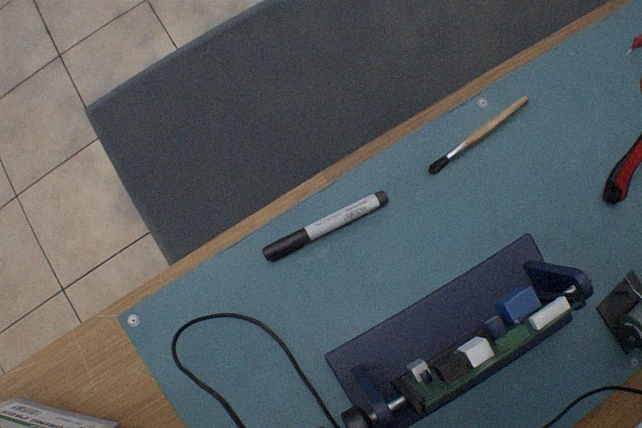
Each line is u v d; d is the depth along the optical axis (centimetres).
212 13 152.0
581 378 57.8
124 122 147.3
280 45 150.8
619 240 59.8
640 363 58.1
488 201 59.8
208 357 57.2
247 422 56.5
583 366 58.0
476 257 59.1
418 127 60.8
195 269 58.2
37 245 143.2
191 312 57.7
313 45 151.0
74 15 151.2
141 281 143.0
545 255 59.3
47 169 145.7
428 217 59.5
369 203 58.0
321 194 59.5
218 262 58.4
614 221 60.0
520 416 57.2
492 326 45.4
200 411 56.5
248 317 57.4
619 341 57.9
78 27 150.8
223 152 147.0
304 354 57.5
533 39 153.4
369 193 59.6
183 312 57.7
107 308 57.7
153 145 146.7
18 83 148.5
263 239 58.8
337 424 56.4
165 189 145.5
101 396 56.5
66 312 141.4
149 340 57.2
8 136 146.5
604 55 62.5
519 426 57.0
